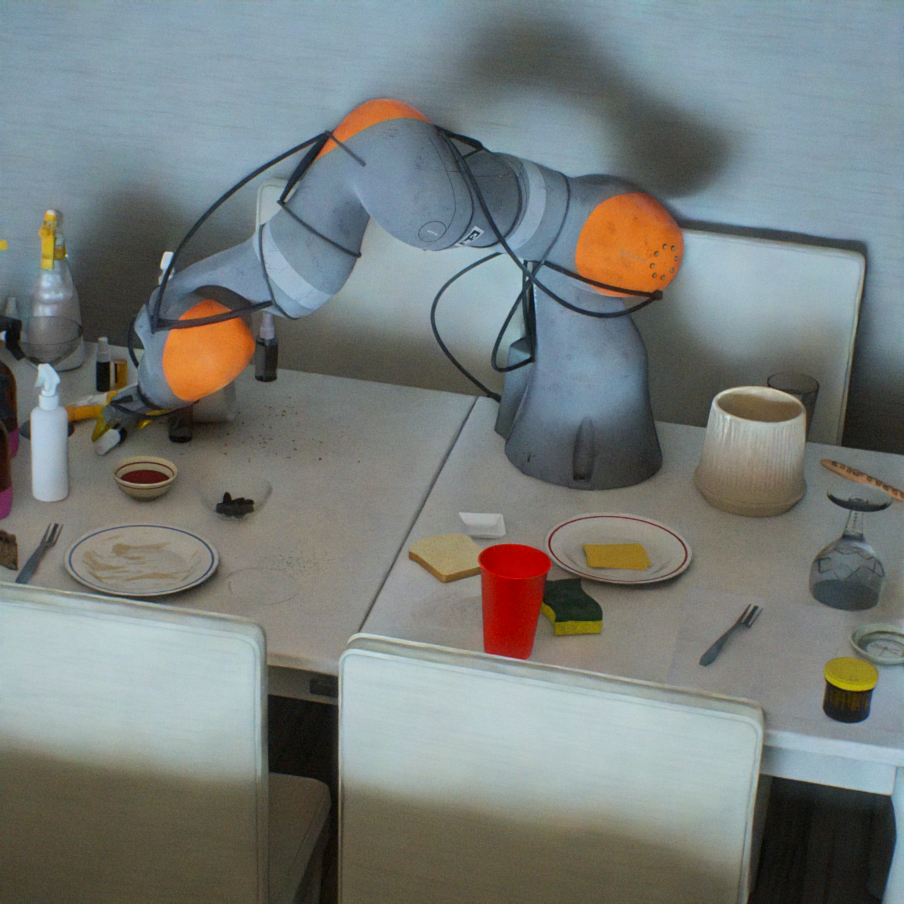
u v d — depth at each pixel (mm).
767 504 3463
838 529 3468
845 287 3920
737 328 3974
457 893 2813
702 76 3946
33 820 2889
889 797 3835
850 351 3954
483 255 4034
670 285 3979
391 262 4063
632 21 3932
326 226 3195
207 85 4137
